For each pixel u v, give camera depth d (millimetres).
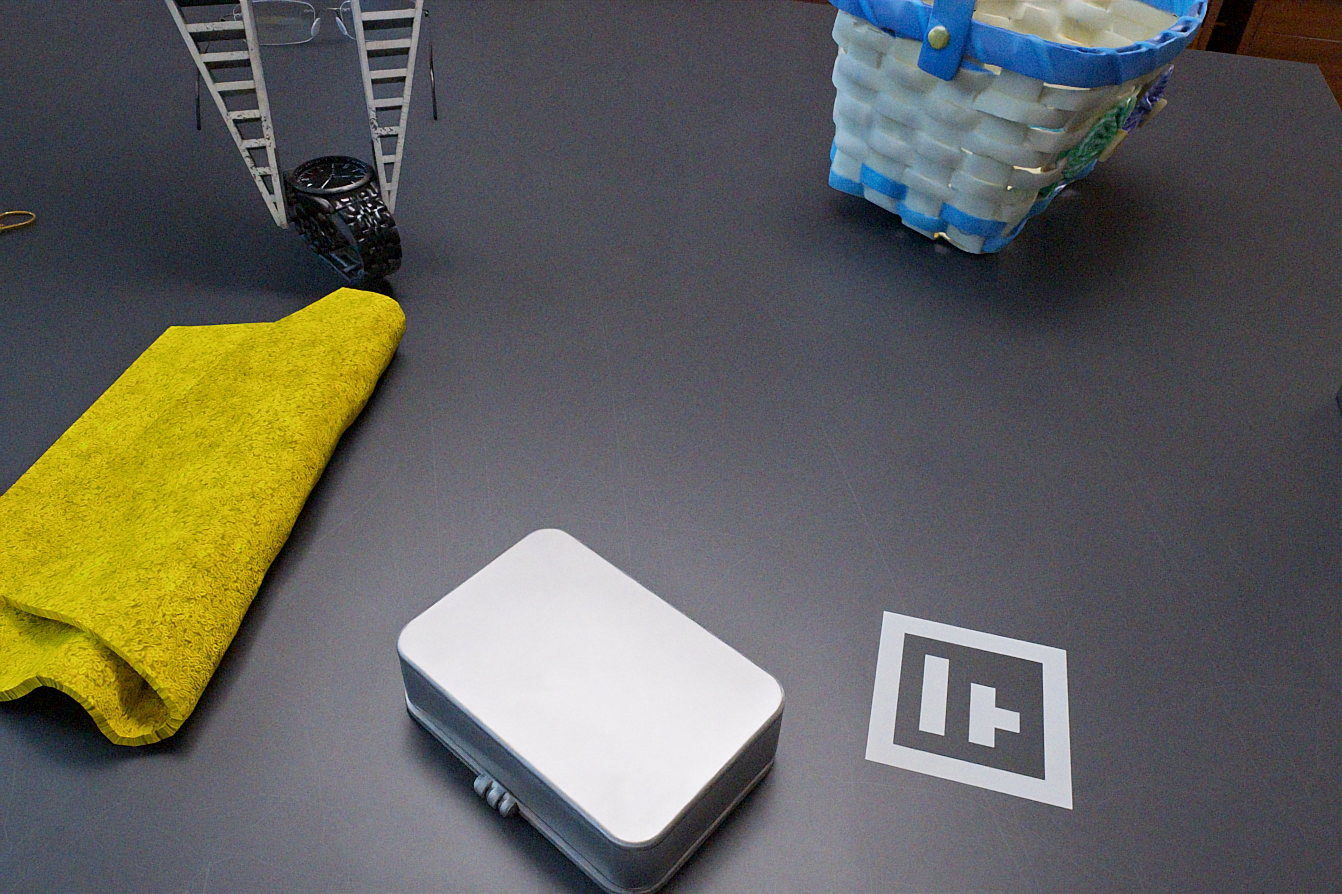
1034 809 317
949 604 377
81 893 290
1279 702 348
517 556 349
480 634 325
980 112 499
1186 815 316
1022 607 376
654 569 385
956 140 515
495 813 311
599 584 341
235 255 541
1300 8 1940
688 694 310
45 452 424
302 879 294
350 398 428
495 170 619
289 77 713
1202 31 1880
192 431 409
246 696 339
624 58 755
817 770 325
